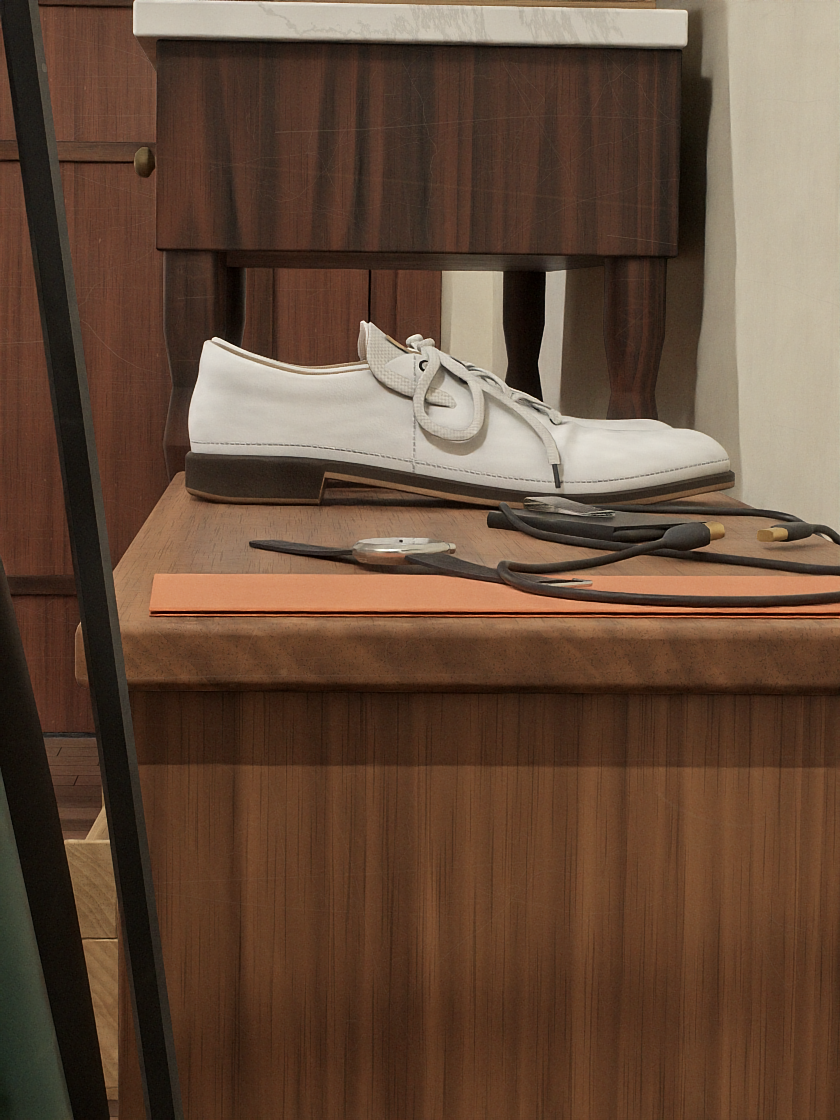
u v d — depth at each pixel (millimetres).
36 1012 407
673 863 906
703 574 1055
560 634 883
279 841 898
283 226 1701
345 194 1701
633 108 1705
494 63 1697
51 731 3603
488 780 900
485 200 1706
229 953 901
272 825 898
